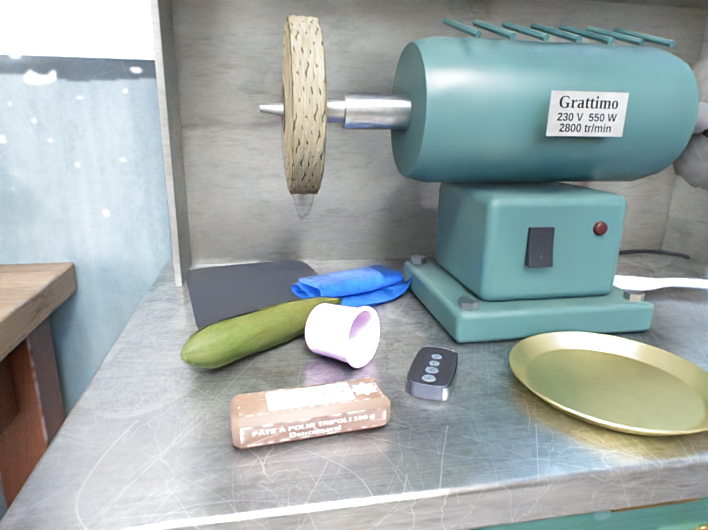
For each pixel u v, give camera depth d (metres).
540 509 0.286
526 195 0.447
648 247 0.795
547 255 0.450
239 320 0.403
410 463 0.292
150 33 0.620
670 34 0.702
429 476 0.281
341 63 0.633
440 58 0.413
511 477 0.282
